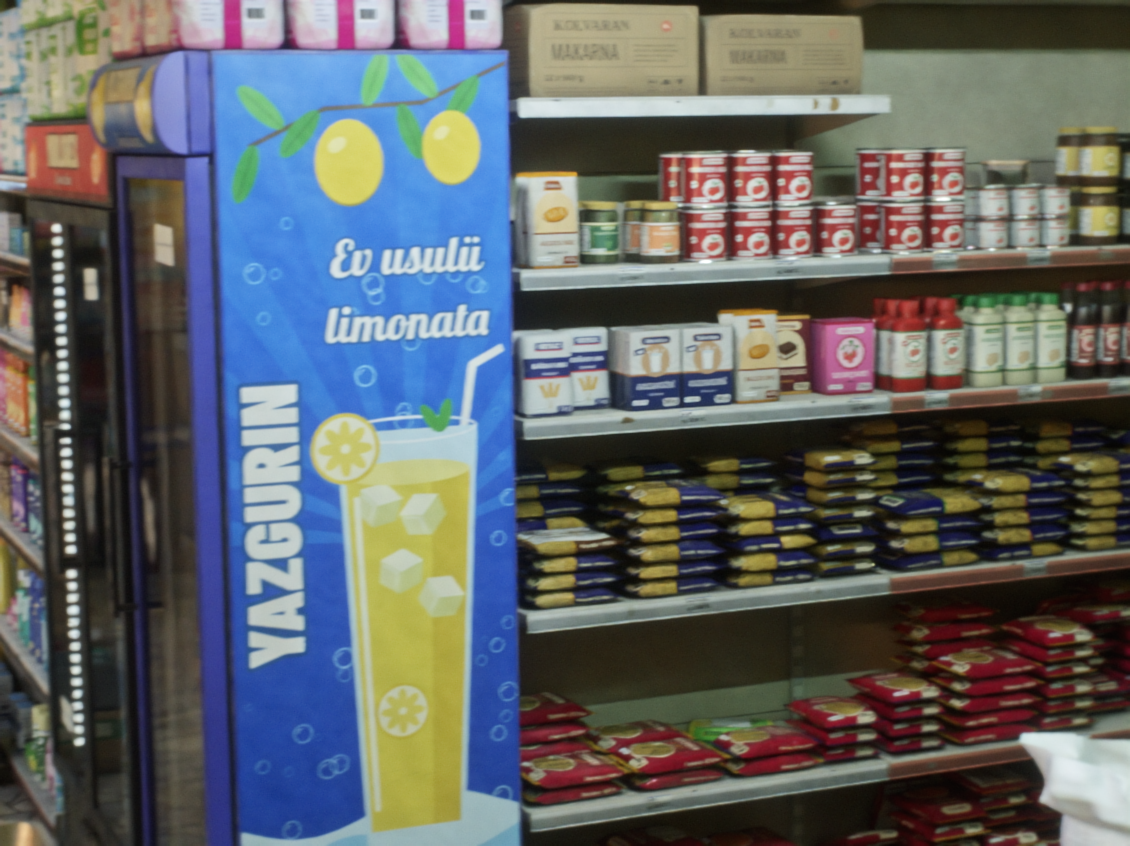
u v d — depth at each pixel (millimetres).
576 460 5096
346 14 4287
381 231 4364
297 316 4316
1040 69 5472
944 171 4934
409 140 4366
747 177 4726
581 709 4916
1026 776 5498
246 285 4269
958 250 4965
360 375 4380
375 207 4354
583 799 4761
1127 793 3616
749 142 5180
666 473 4912
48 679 5954
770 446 5292
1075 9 5493
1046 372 5077
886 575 4948
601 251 4713
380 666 4465
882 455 5144
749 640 5328
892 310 4977
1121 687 5367
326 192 4311
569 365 4612
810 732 5037
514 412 4661
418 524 4463
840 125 5002
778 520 4855
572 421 4603
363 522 4417
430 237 4405
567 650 5141
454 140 4402
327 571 4398
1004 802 5333
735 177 4737
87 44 4959
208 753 4344
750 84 4696
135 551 4871
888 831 5325
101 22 4846
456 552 4502
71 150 5183
